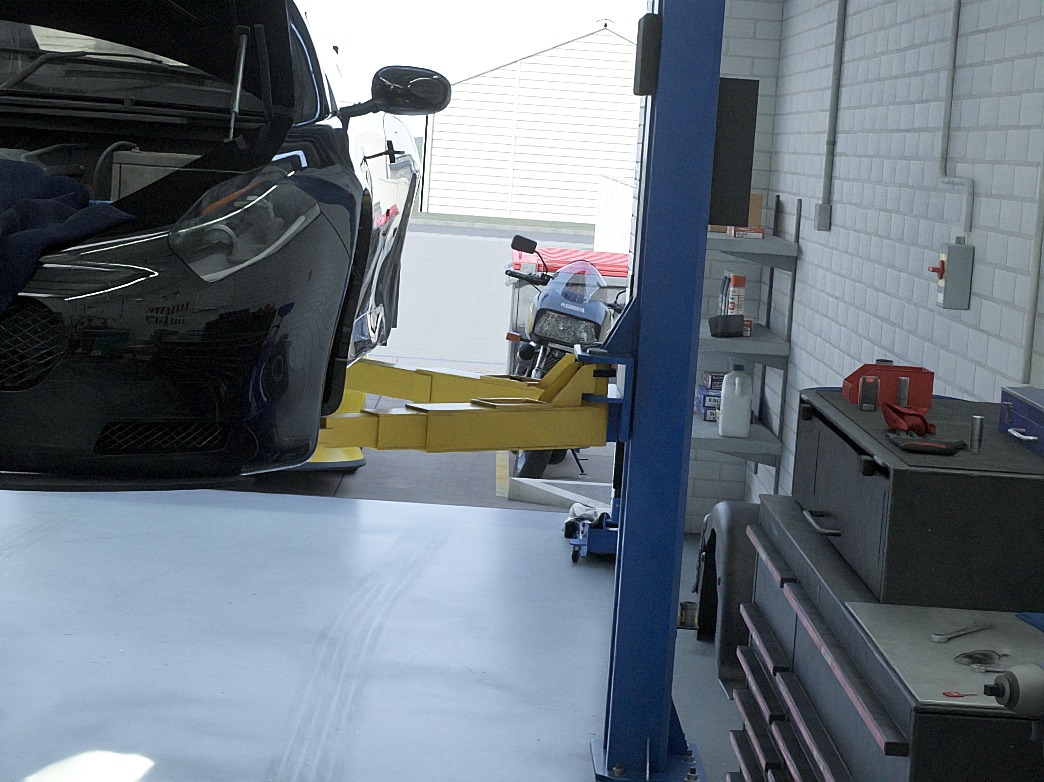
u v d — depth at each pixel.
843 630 3.714
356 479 11.737
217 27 5.319
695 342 6.394
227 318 4.399
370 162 6.022
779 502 4.811
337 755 6.542
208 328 4.377
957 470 3.745
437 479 11.930
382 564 9.483
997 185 5.780
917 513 3.730
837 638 3.779
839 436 4.306
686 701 7.477
